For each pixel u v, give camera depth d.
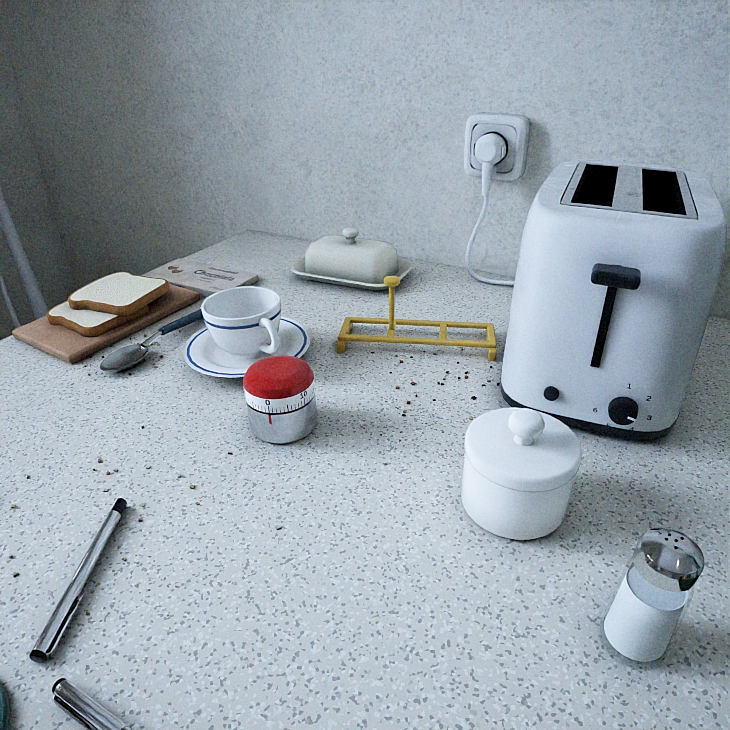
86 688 0.298
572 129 0.667
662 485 0.428
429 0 0.678
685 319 0.407
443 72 0.712
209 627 0.332
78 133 1.135
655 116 0.615
